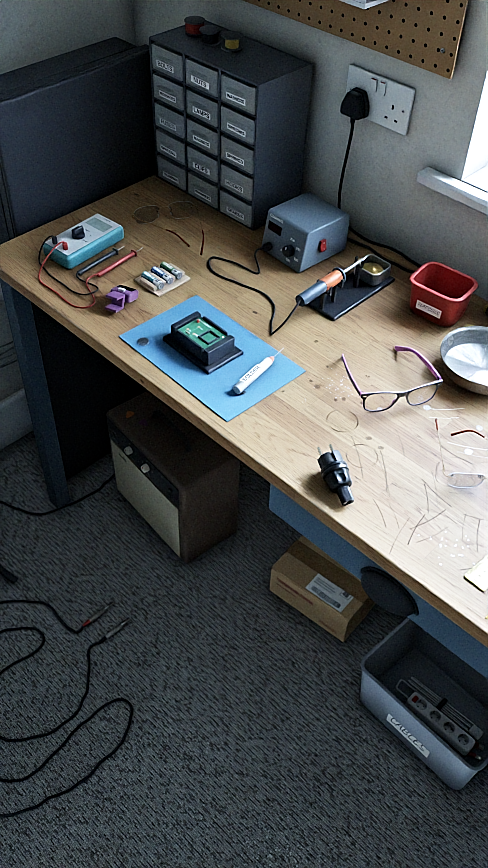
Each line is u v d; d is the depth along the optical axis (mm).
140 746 1712
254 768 1687
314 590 1872
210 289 1523
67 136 1606
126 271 1556
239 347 1408
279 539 2092
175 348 1395
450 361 1381
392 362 1394
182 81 1586
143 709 1769
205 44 1559
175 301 1495
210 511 1938
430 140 1457
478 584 1085
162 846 1577
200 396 1322
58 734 1725
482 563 1109
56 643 1872
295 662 1855
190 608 1945
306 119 1594
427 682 1826
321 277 1558
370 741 1732
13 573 2000
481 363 1380
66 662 1840
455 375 1327
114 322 1449
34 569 2010
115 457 2055
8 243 1611
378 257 1546
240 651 1871
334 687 1815
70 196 1692
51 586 1977
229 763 1693
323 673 1838
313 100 1602
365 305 1502
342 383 1354
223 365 1372
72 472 2203
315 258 1568
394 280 1553
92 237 1575
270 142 1552
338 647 1884
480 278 1533
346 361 1393
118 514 2134
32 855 1560
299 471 1219
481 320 1480
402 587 1137
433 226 1550
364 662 1690
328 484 1179
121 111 1670
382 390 1345
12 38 1665
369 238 1683
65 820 1606
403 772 1688
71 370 1982
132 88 1658
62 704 1772
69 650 1861
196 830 1600
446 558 1117
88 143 1653
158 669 1835
